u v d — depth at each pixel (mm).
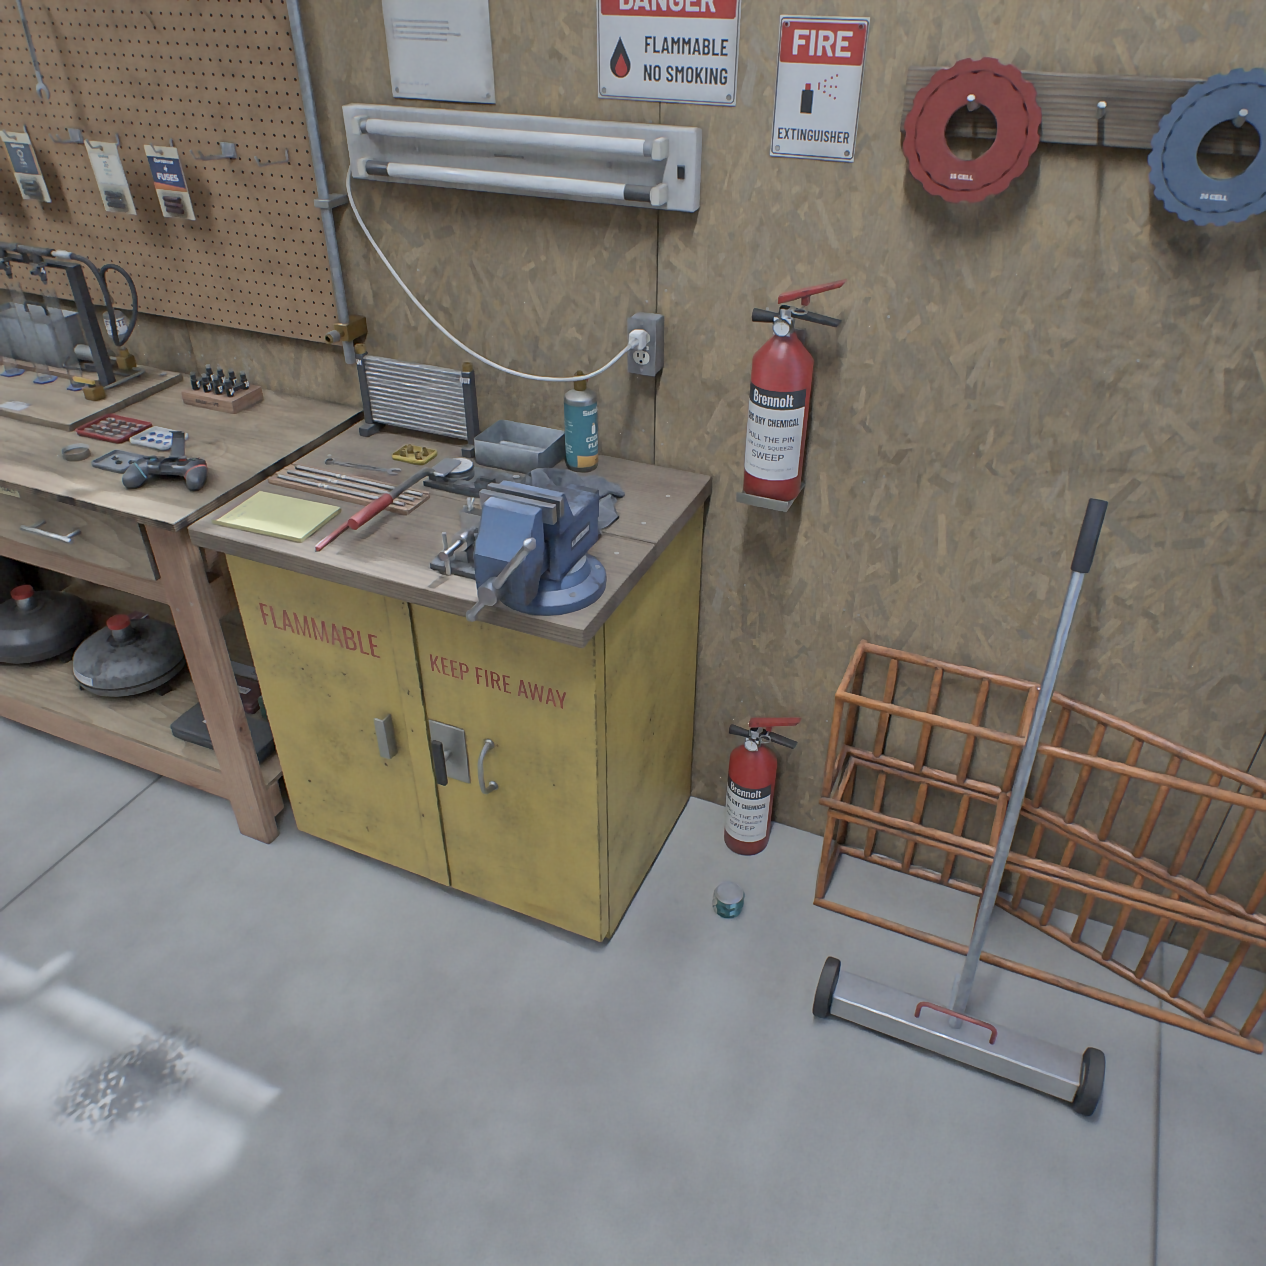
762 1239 1714
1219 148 1420
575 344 2031
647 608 1909
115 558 2078
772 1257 1691
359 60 1903
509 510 1520
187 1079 1954
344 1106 1908
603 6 1674
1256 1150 1836
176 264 2324
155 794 2591
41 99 2234
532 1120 1885
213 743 2307
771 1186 1786
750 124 1678
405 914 2277
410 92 1890
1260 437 1611
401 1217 1745
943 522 1907
